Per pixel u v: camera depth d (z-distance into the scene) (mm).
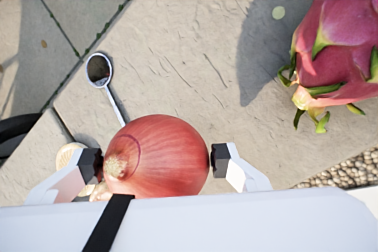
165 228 90
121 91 264
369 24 103
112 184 126
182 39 224
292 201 102
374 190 565
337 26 112
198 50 220
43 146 335
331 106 185
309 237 89
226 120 221
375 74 112
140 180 123
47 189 111
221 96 219
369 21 102
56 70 1076
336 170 602
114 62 261
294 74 192
